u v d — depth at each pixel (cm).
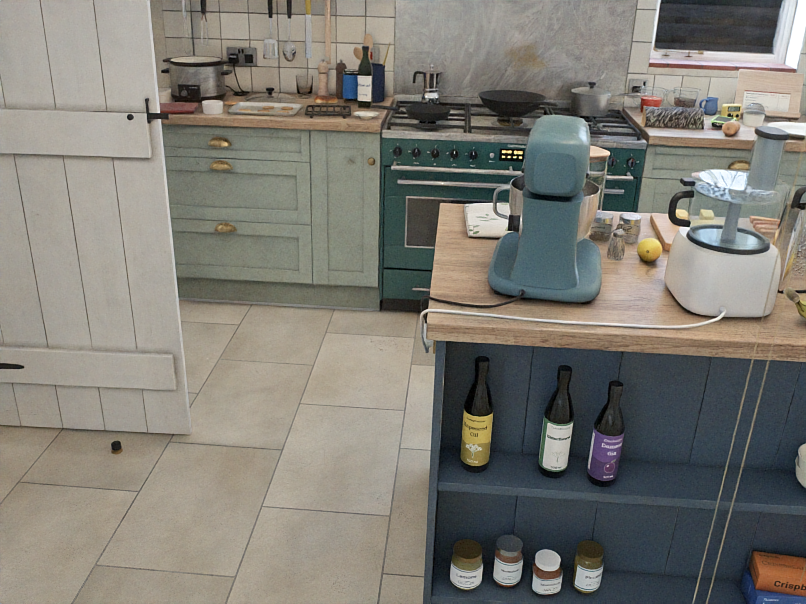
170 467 258.5
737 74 366.0
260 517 237.2
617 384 166.9
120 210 241.1
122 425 274.1
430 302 164.4
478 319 157.5
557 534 194.8
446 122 352.3
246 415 288.1
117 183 237.5
